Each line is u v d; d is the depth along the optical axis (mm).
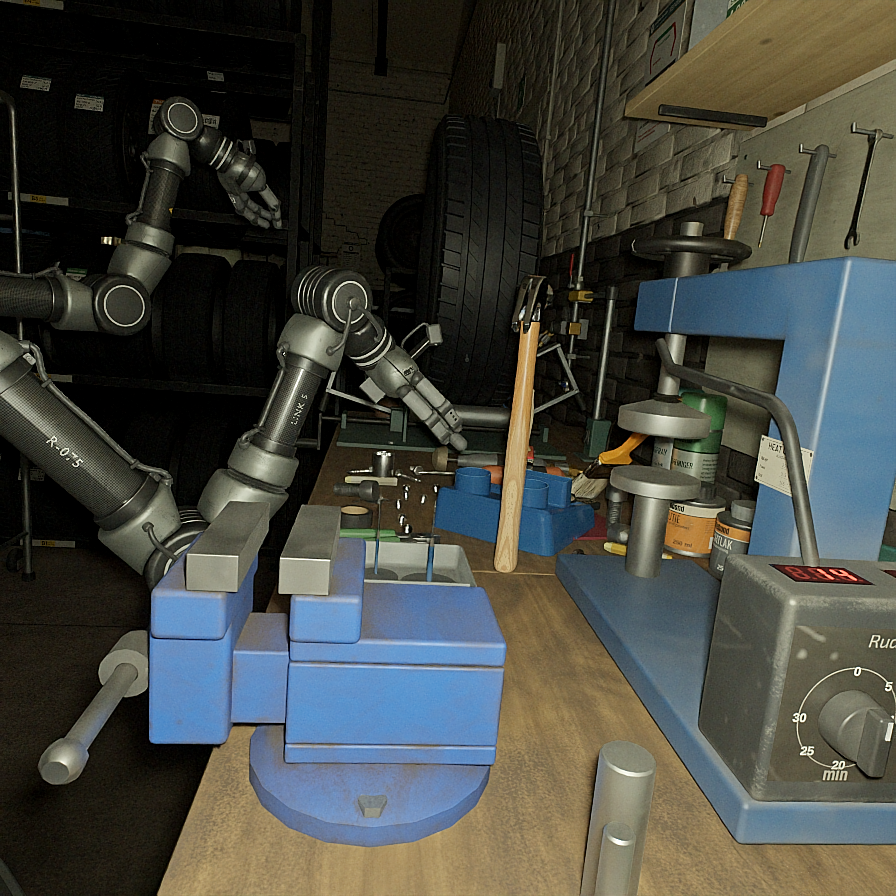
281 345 770
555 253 2505
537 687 530
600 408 1473
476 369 1345
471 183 1243
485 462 1234
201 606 349
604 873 258
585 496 1126
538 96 2953
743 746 383
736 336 510
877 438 414
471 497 876
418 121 7662
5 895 1046
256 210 1383
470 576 670
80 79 2614
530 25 3253
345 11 6906
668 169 1539
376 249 6491
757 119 1109
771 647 363
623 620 595
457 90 6773
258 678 386
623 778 295
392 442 1422
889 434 414
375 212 7803
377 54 7209
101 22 2670
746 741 381
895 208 822
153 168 1188
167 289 2771
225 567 347
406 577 714
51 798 1599
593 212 2073
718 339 1224
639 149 1712
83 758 316
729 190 1258
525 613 664
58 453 671
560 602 698
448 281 1240
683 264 645
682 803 413
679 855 371
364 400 1566
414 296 5188
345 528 827
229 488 762
